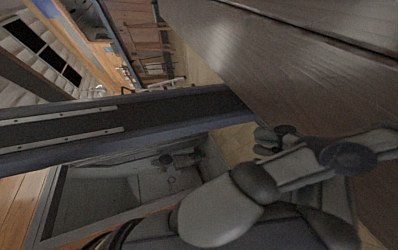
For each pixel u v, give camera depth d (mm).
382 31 82
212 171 2929
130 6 1934
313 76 125
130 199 4494
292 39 131
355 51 96
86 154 212
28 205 1224
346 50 99
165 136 247
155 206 1295
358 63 96
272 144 103
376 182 109
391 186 101
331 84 115
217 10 226
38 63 2838
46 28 3505
